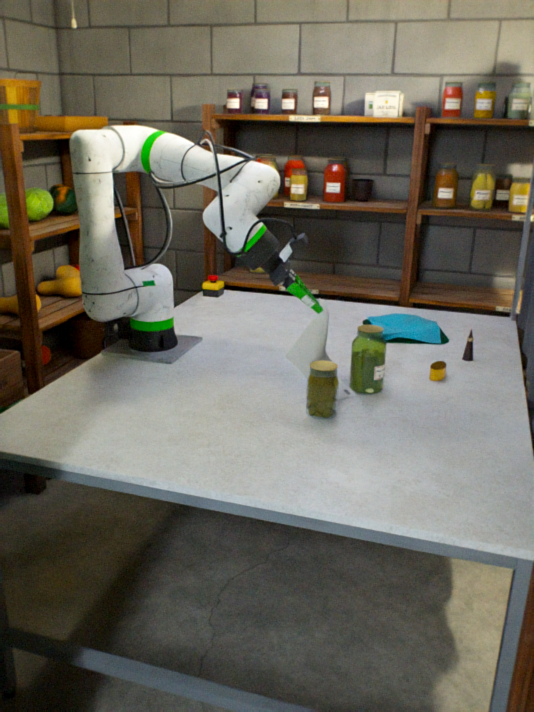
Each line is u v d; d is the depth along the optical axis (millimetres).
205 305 2599
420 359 2064
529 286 2316
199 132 3124
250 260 1665
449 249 2957
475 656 1931
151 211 3328
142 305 1960
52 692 1788
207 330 2303
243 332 2288
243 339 2218
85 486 2768
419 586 2214
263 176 1670
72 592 2160
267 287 2928
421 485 1362
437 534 1207
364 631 2017
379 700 1781
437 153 2843
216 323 2380
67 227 2717
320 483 1363
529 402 3070
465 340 2245
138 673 1581
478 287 2940
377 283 2993
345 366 1996
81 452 1470
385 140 2891
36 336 2602
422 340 2202
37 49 3057
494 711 1305
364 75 2834
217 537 2451
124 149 1811
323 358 1887
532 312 2078
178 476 1380
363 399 1767
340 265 3127
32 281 2537
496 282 2943
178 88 3087
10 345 3121
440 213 2611
